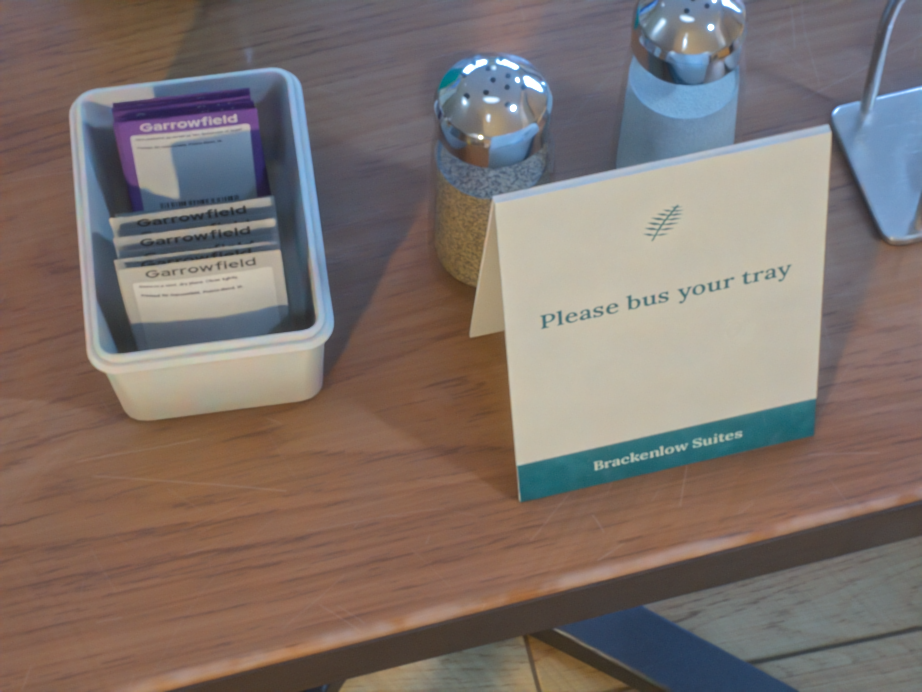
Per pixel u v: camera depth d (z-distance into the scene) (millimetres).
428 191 740
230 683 664
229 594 670
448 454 692
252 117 678
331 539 678
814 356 667
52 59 770
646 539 676
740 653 1465
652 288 632
